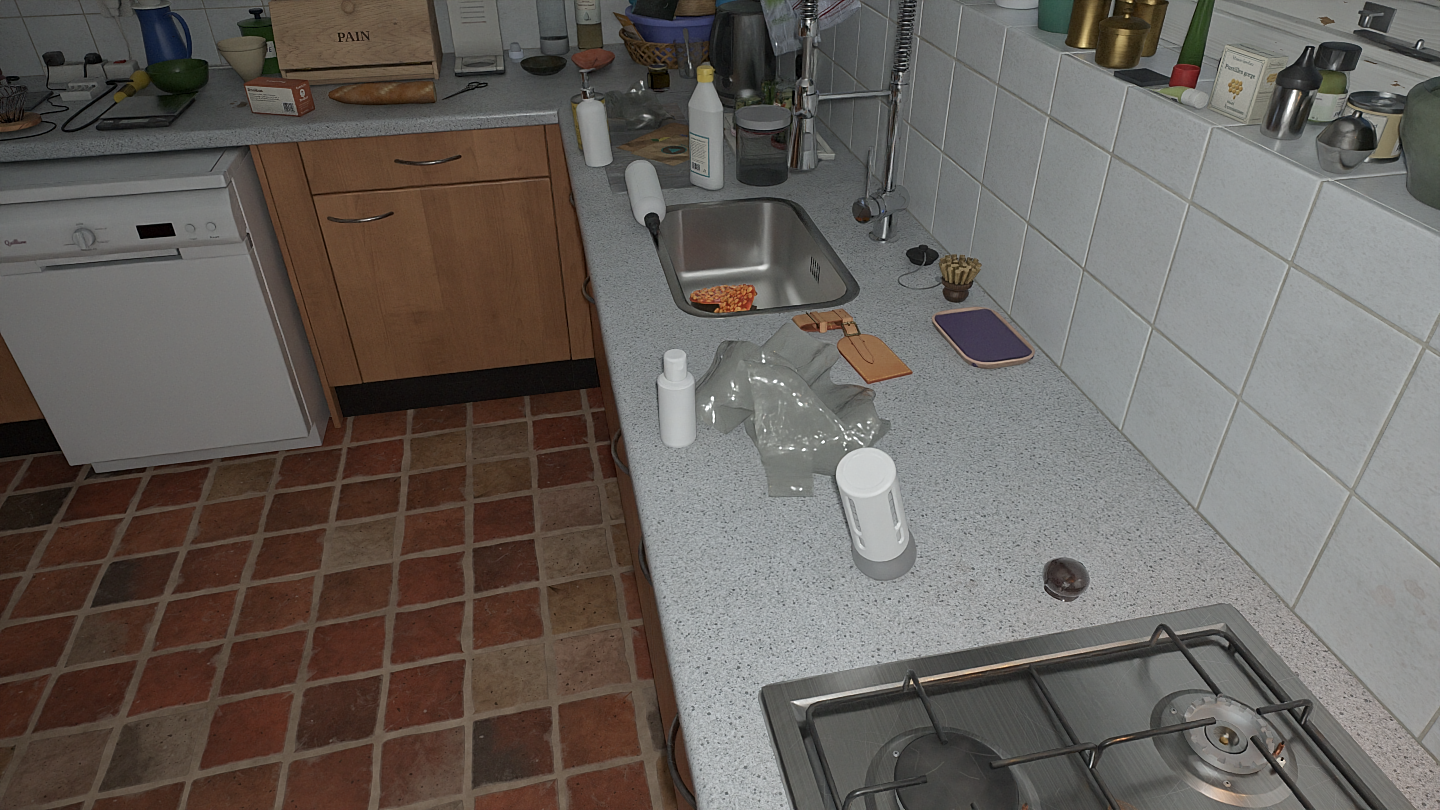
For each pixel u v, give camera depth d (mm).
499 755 1802
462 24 2581
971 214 1488
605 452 2604
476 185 2390
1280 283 875
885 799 737
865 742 786
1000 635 887
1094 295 1177
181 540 2312
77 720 1872
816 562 970
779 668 855
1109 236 1131
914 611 913
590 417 2749
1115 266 1127
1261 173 881
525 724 1860
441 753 1806
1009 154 1345
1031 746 783
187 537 2323
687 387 1089
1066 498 1054
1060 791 748
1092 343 1195
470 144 2328
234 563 2243
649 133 2113
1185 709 806
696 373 1276
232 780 1759
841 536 1003
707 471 1097
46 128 2175
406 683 1945
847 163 1959
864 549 914
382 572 2216
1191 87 1040
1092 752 742
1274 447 907
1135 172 1067
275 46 2535
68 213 2034
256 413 2416
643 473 1094
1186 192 987
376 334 2564
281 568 2228
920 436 1153
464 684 1944
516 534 2325
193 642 2040
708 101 1734
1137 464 1105
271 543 2301
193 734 1844
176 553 2274
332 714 1882
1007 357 1284
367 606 2125
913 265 1553
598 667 1978
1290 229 855
